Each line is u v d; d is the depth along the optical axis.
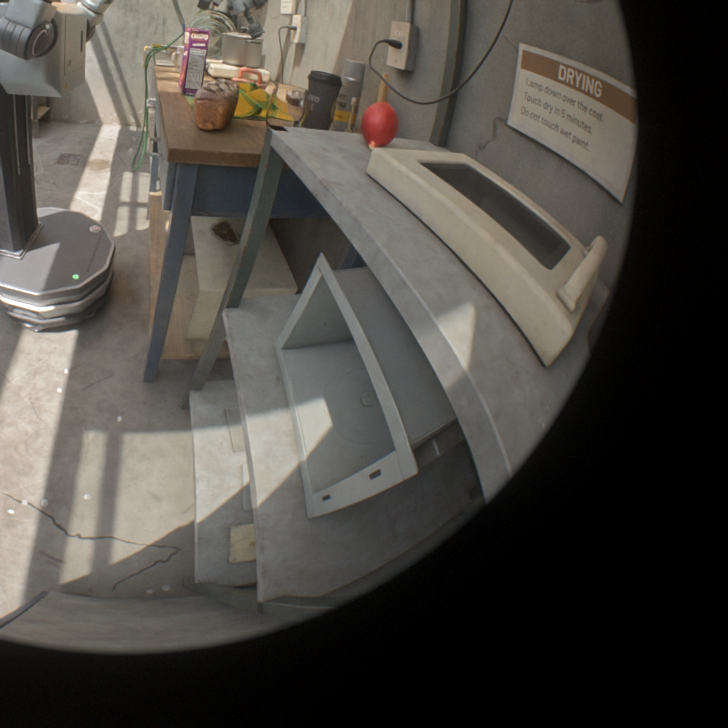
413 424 0.147
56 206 2.011
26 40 0.706
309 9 1.147
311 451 0.277
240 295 0.616
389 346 0.263
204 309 0.871
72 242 1.299
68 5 0.959
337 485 0.172
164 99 0.985
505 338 0.077
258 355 0.505
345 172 0.351
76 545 0.348
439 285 0.153
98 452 0.670
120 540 0.375
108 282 1.206
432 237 0.211
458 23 0.384
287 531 0.158
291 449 0.303
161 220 1.597
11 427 0.716
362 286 0.377
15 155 1.090
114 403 0.852
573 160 0.118
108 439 0.718
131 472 0.606
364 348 0.266
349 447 0.259
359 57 0.827
